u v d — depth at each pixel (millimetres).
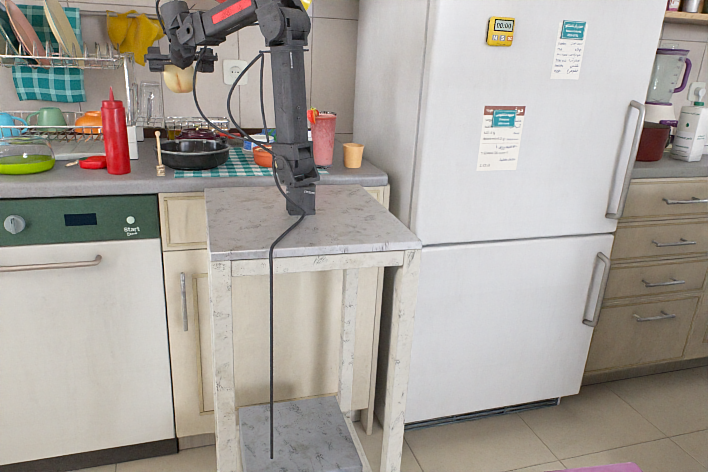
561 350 1800
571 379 1862
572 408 1995
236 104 1880
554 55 1423
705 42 2375
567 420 1929
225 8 1086
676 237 1900
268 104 1912
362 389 1732
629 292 1923
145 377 1496
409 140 1490
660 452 1796
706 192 1869
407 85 1482
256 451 1269
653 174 1759
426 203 1461
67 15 1594
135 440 1553
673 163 1838
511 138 1469
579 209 1621
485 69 1379
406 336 1064
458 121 1406
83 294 1368
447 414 1746
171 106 1820
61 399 1445
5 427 1426
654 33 1491
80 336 1403
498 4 1331
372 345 1685
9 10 1398
